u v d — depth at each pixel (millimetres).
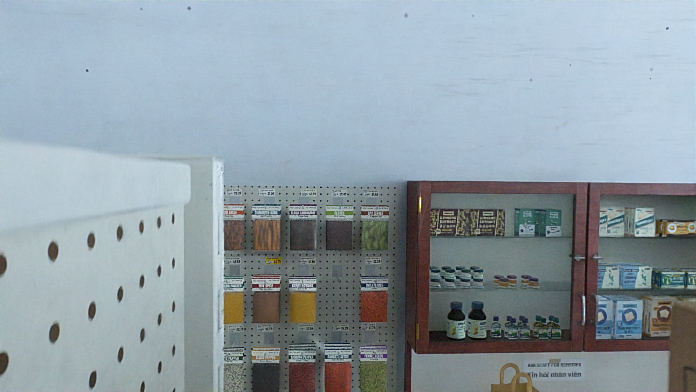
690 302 315
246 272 1790
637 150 1909
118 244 197
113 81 1758
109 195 178
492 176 1873
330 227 1675
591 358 1919
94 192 165
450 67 1843
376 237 1686
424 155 1850
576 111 1885
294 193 1790
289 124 1809
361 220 1812
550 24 1862
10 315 127
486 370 1890
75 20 1740
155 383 246
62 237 153
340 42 1809
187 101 1780
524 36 1857
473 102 1855
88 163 161
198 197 297
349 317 1825
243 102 1794
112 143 1768
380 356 1710
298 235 1664
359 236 1814
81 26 1742
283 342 1812
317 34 1802
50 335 147
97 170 168
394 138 1839
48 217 137
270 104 1801
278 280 1675
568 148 1889
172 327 275
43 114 1746
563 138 1886
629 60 1891
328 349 1697
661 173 1920
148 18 1757
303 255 1802
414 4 1823
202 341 301
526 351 1691
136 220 217
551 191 1672
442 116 1849
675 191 1703
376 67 1823
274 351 1682
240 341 1800
